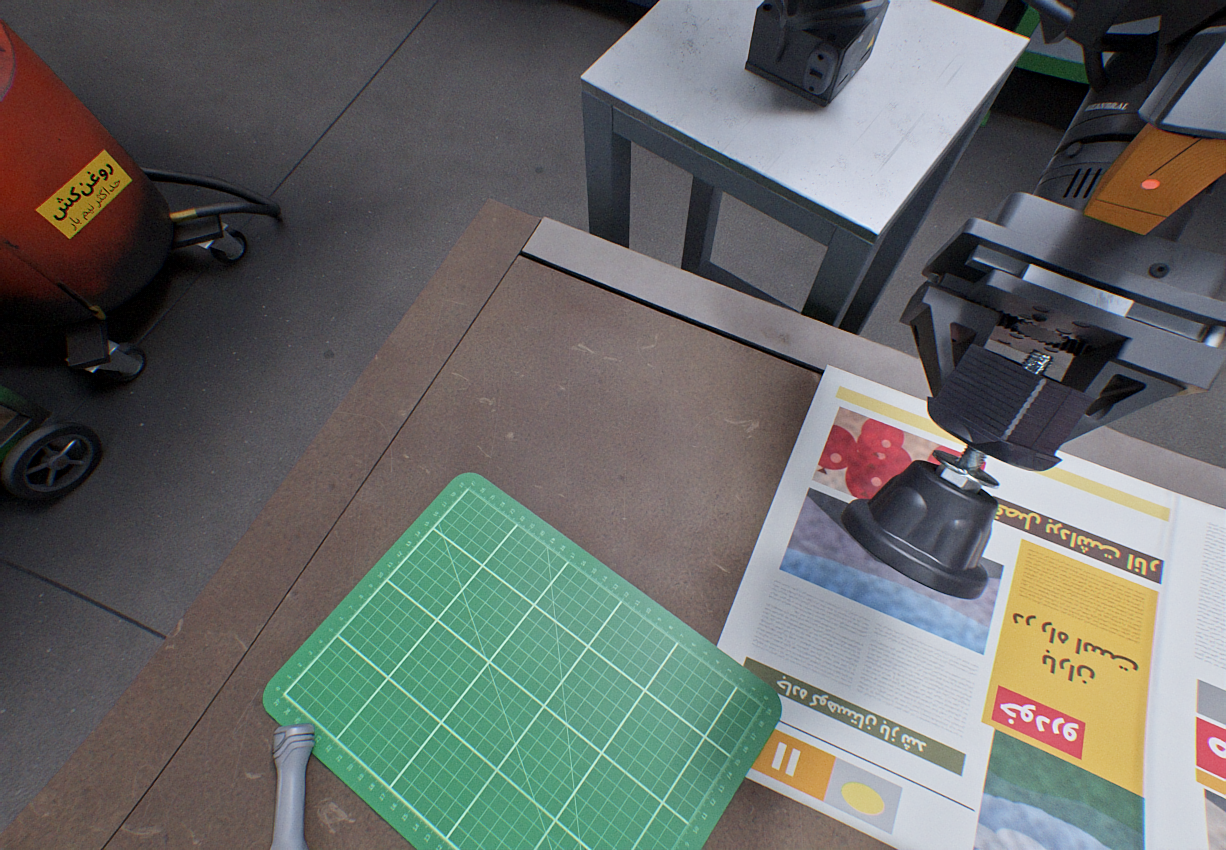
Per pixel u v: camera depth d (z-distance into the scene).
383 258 1.733
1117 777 0.515
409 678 0.539
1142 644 0.550
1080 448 0.611
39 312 1.426
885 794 0.509
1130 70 0.329
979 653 0.546
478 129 1.895
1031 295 0.311
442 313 0.669
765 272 1.712
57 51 1.985
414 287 1.700
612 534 0.584
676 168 1.840
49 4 2.045
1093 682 0.539
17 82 1.215
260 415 1.569
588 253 0.695
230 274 1.716
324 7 2.075
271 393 1.590
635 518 0.589
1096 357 0.325
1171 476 0.601
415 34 2.034
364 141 1.880
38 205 1.276
